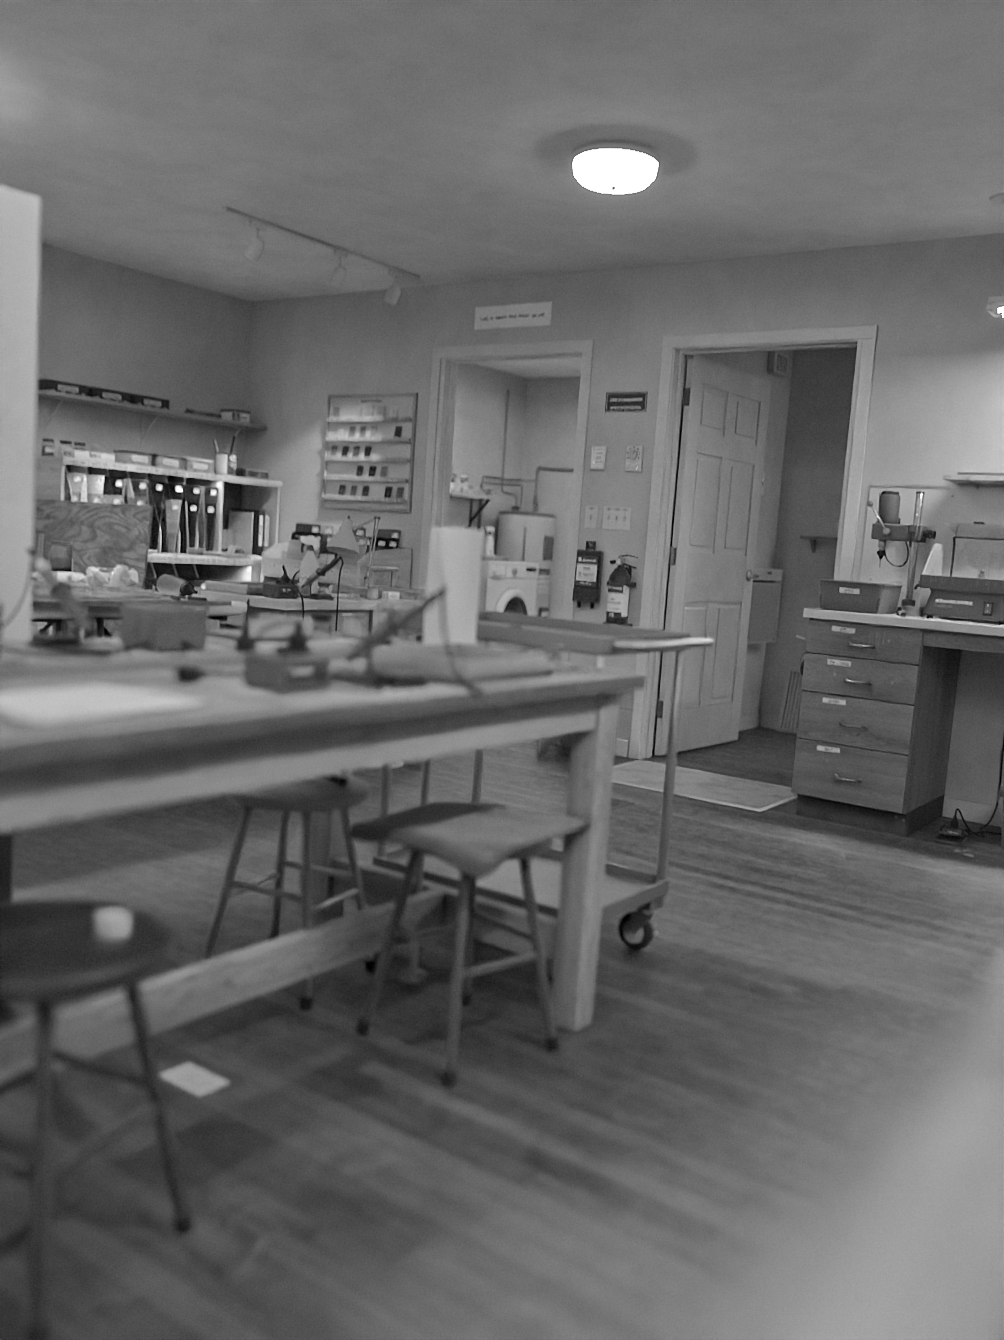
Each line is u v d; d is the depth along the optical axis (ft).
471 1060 7.615
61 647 6.919
